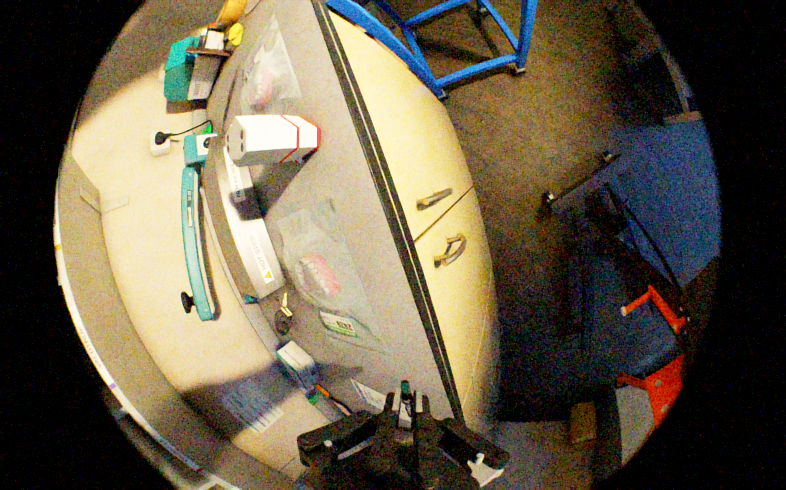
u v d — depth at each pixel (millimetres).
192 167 276
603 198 553
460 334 312
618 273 553
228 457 148
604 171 442
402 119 279
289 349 393
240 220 243
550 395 908
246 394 370
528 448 718
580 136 544
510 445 855
